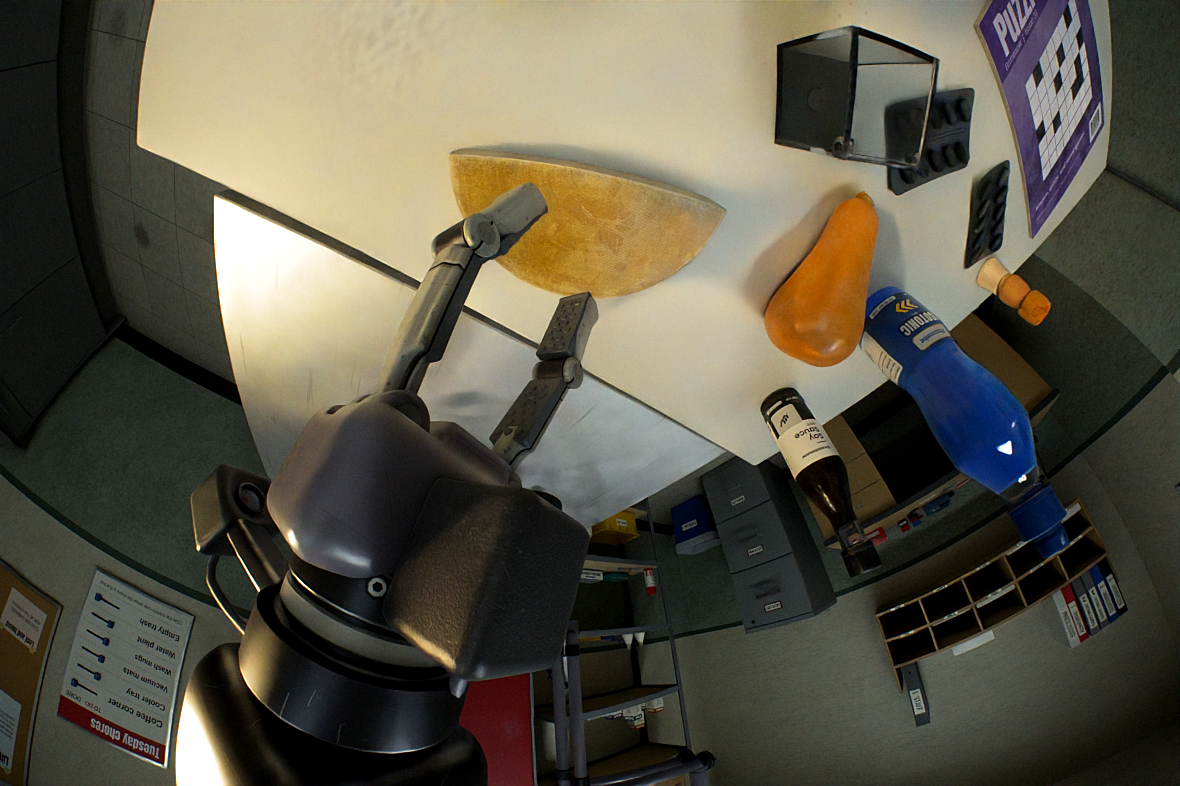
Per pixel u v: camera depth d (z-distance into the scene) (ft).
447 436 0.176
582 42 0.295
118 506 1.334
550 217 0.428
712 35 0.280
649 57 0.314
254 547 0.168
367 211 0.444
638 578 6.974
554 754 3.020
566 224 0.437
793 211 0.502
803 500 6.208
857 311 0.476
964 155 0.310
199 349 2.810
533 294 0.622
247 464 3.112
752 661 5.341
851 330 0.485
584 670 4.684
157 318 2.202
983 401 0.356
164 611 1.314
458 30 0.258
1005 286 0.464
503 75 0.323
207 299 2.341
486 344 0.773
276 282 0.542
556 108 0.370
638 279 0.519
